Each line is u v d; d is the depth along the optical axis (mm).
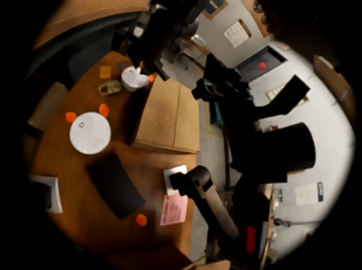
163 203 226
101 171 152
